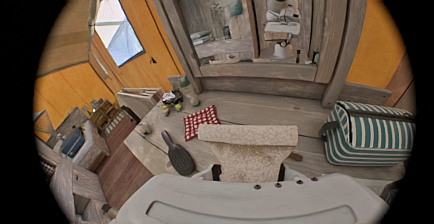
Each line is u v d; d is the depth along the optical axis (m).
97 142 1.439
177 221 0.051
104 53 1.107
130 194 0.998
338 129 0.179
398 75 0.147
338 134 0.177
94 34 0.795
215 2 0.242
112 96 2.846
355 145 0.128
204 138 0.138
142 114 1.381
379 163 0.123
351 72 0.302
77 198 0.552
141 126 0.416
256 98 0.445
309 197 0.056
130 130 1.981
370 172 0.140
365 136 0.121
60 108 1.402
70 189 0.522
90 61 1.876
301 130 0.296
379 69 0.219
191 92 0.452
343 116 0.166
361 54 0.237
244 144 0.119
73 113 1.727
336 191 0.052
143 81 1.138
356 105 0.161
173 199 0.068
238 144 0.122
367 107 0.147
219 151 0.134
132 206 0.053
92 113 2.121
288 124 0.324
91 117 2.222
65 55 0.942
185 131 0.397
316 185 0.065
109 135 2.101
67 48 0.816
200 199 0.070
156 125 0.485
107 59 1.209
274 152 0.110
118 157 1.505
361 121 0.133
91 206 0.632
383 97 0.190
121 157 1.491
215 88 0.548
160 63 0.774
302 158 0.238
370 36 0.179
